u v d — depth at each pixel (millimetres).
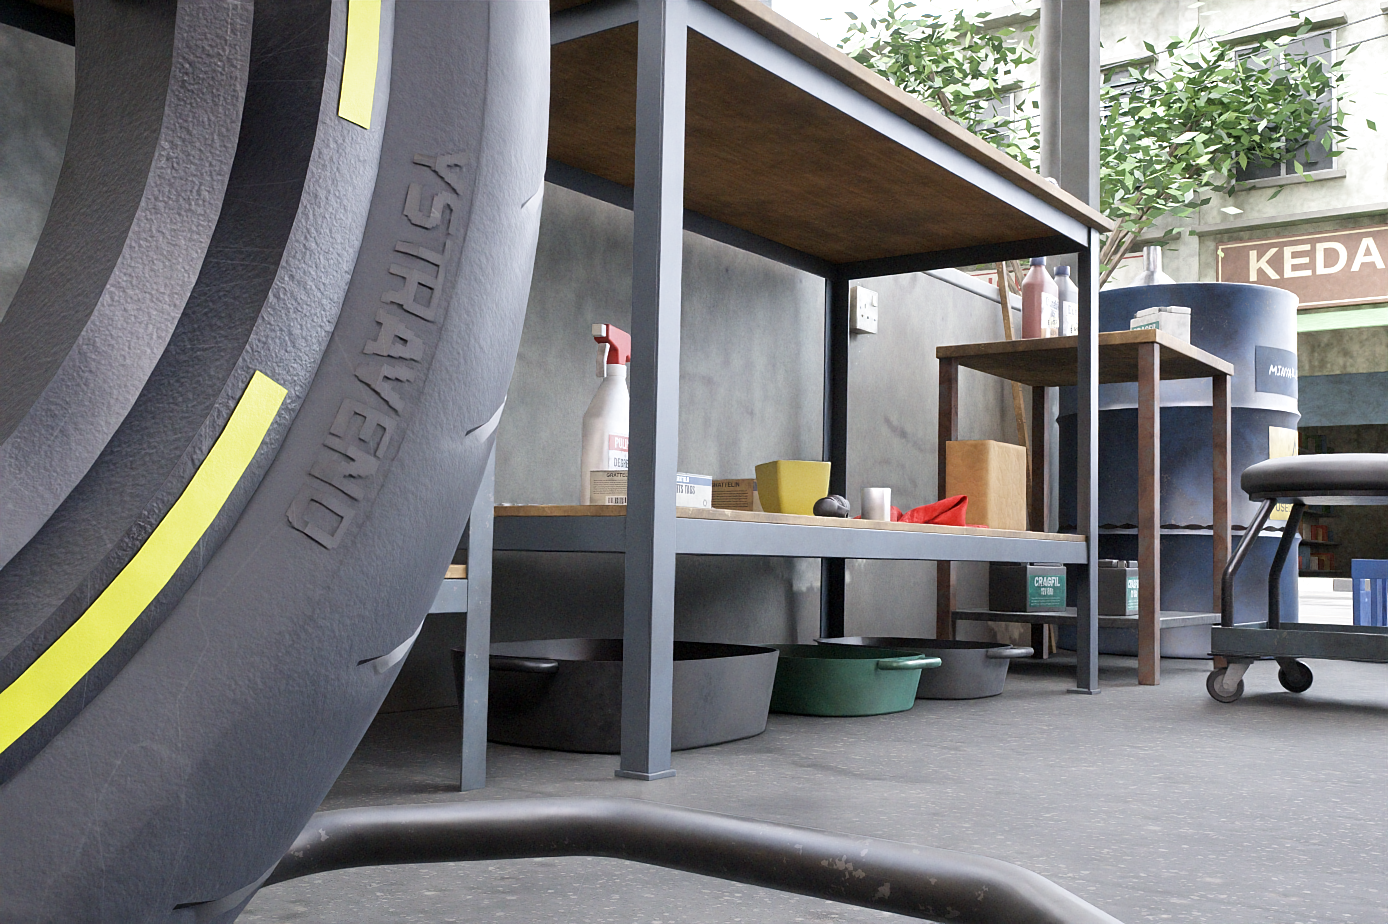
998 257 2392
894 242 2410
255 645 291
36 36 1394
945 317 3106
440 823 622
